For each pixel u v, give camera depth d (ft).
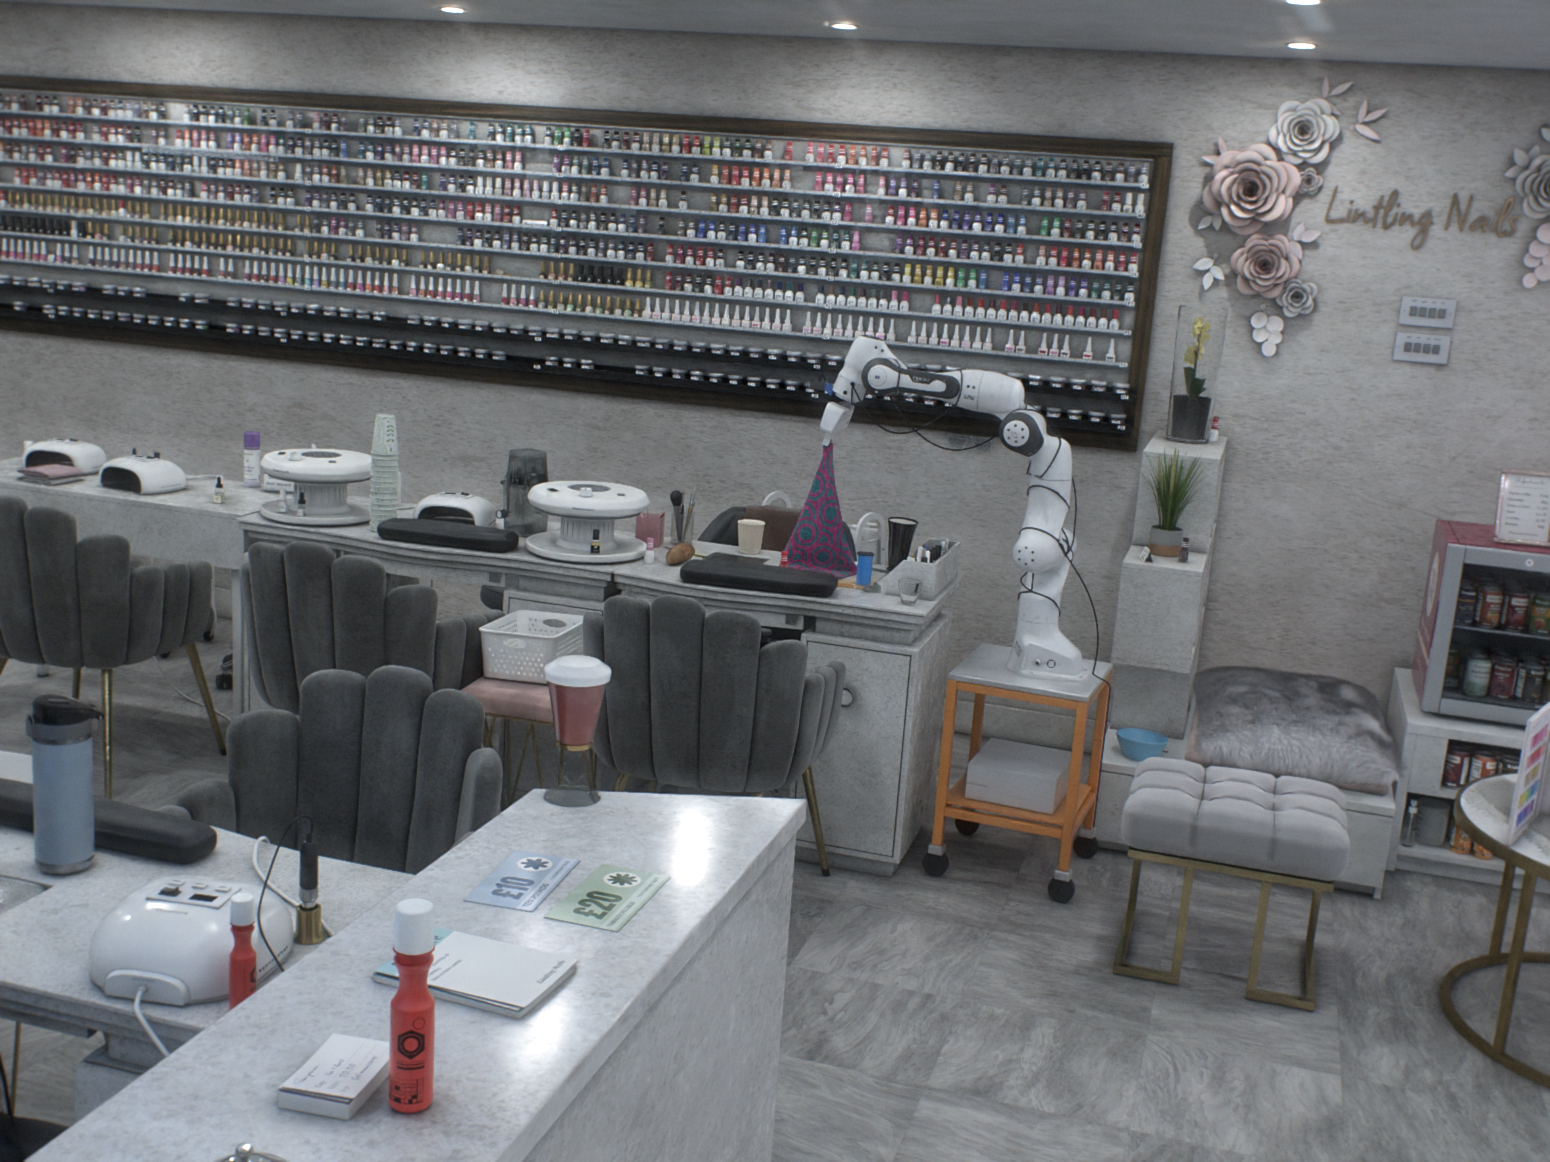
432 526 15.442
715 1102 5.672
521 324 19.653
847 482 19.054
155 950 6.816
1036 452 14.387
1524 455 16.927
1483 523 17.169
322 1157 3.776
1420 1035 12.706
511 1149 3.901
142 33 20.524
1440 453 17.155
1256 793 13.328
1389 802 15.150
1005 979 13.144
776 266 18.764
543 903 5.182
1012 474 18.485
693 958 5.201
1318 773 15.220
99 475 17.033
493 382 20.012
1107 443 18.028
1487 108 16.397
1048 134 17.651
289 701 14.137
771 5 15.400
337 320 20.128
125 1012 6.737
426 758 10.200
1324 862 12.622
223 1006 6.811
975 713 15.832
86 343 21.658
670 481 19.681
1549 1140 11.338
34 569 14.687
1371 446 17.336
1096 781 15.536
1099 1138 10.968
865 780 14.738
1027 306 17.957
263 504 16.305
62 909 7.572
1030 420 14.286
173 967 6.782
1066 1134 10.988
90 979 6.931
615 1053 4.606
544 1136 4.169
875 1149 10.656
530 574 15.305
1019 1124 11.068
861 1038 12.057
